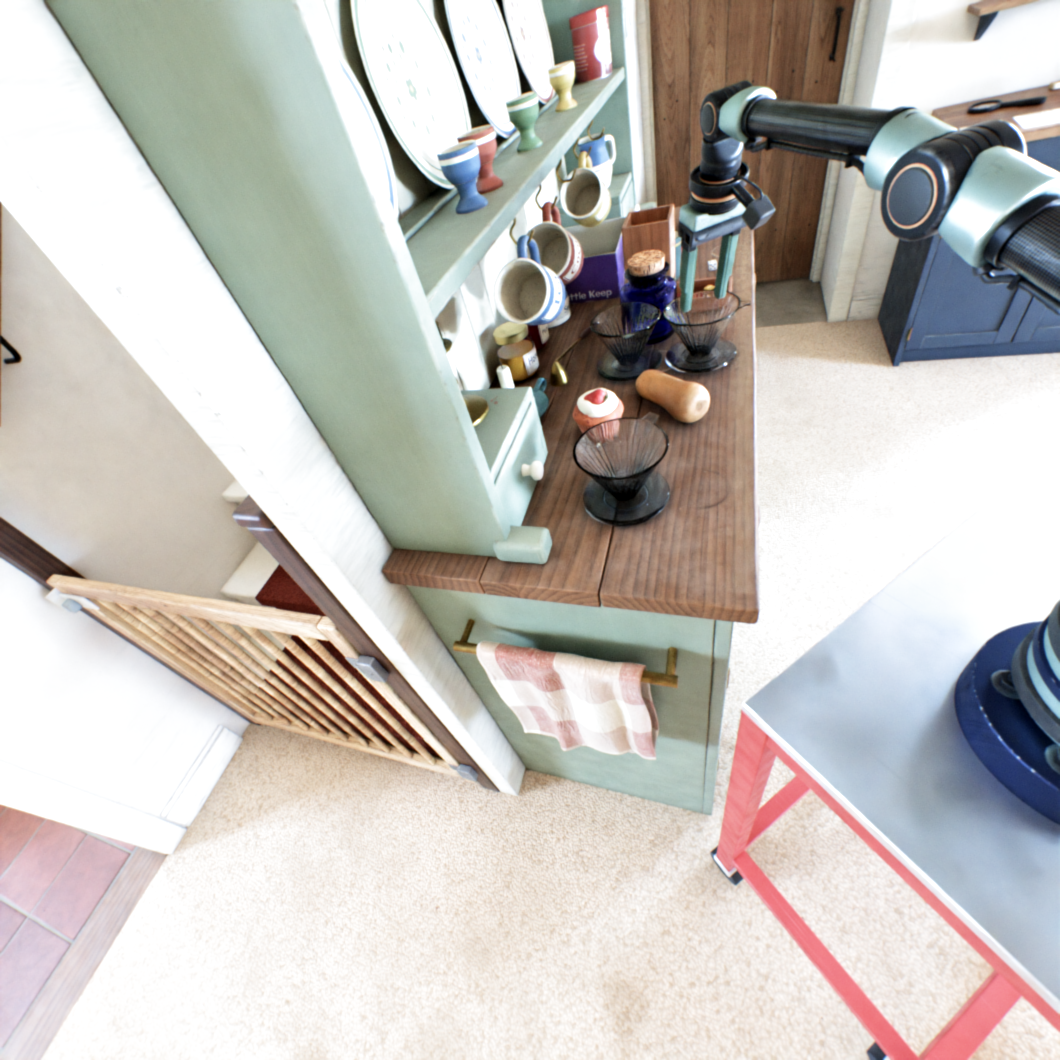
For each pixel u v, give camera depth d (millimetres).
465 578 652
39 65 334
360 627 747
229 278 456
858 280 2203
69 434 1146
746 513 610
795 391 2079
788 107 482
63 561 1148
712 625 598
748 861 916
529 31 1025
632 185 1320
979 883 385
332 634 784
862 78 1954
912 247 1882
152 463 1317
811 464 1790
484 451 625
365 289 422
